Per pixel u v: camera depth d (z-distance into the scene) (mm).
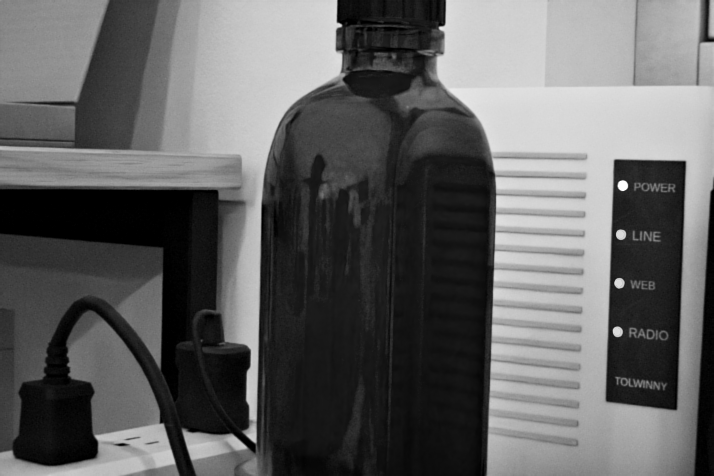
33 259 980
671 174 531
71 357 954
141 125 903
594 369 552
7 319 820
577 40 730
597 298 551
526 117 566
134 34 906
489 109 575
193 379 599
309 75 808
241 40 843
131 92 909
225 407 593
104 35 925
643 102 539
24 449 530
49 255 968
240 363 597
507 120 571
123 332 509
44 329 973
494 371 577
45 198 910
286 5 819
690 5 759
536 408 567
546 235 562
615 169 544
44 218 911
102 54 927
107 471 529
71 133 752
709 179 528
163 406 495
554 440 562
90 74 936
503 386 575
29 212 921
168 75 886
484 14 728
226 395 594
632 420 544
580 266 554
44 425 525
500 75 722
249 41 839
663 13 769
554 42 711
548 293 562
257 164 837
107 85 924
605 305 549
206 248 814
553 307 561
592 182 550
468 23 735
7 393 823
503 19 720
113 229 866
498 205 574
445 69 745
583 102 553
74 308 527
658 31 771
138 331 909
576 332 556
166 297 817
